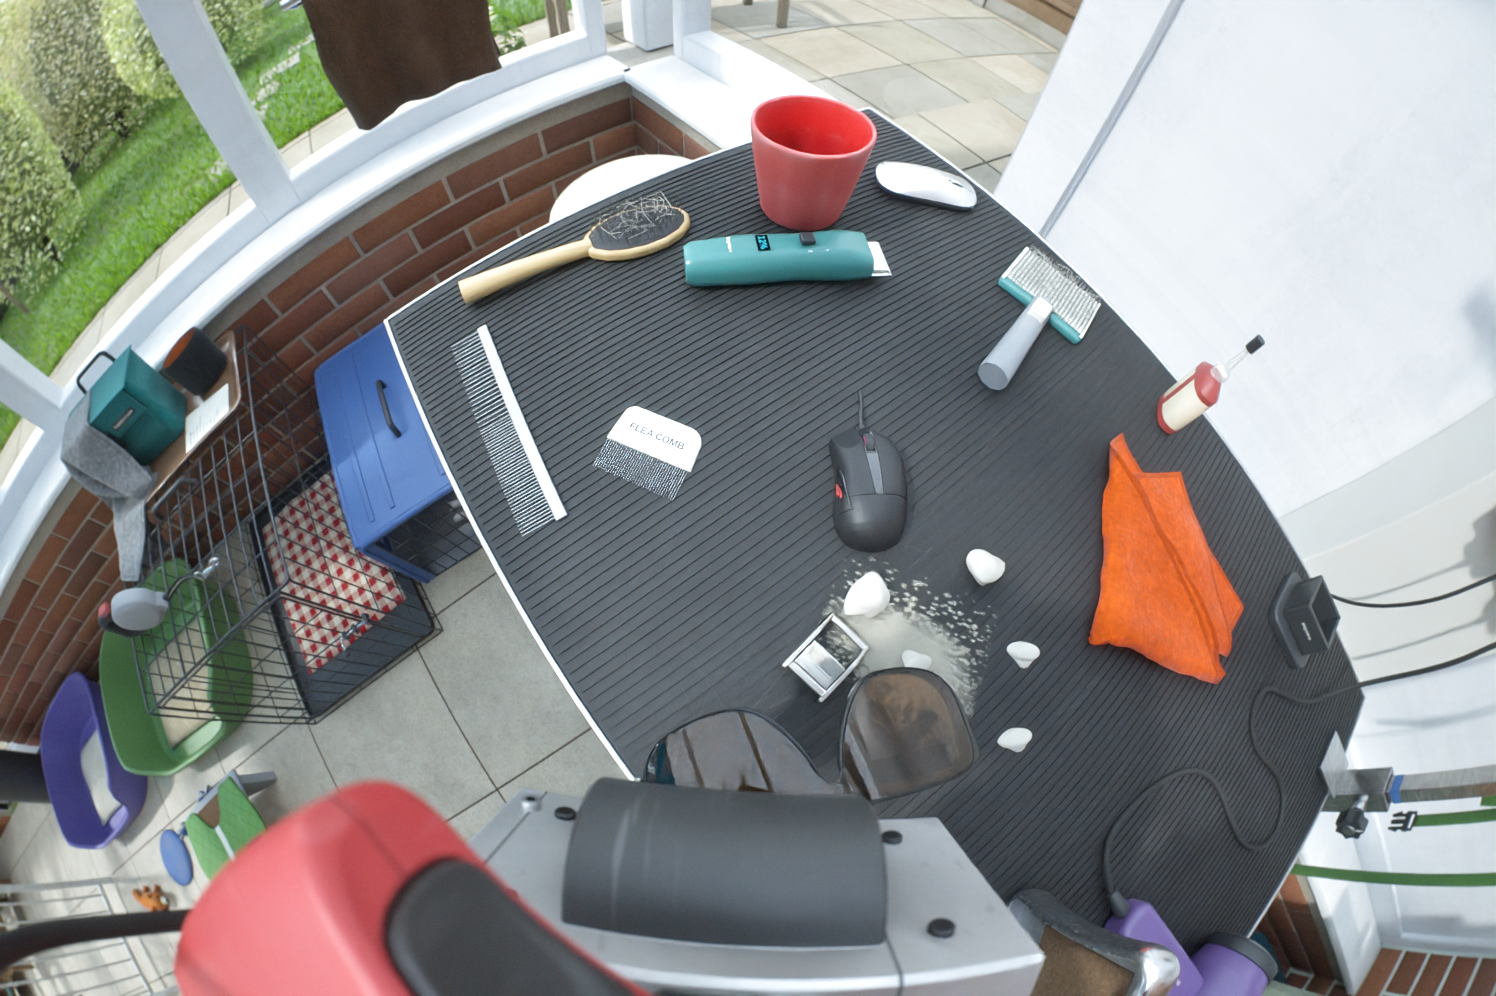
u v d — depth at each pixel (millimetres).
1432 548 221
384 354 962
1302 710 319
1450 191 130
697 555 343
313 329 888
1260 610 354
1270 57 221
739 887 87
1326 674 334
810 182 385
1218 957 204
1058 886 273
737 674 319
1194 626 327
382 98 571
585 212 450
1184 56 296
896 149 518
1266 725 315
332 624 1010
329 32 408
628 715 304
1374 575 293
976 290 446
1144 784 299
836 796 115
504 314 401
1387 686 353
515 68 830
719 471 365
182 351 590
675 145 971
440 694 1002
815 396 390
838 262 405
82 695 700
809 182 385
